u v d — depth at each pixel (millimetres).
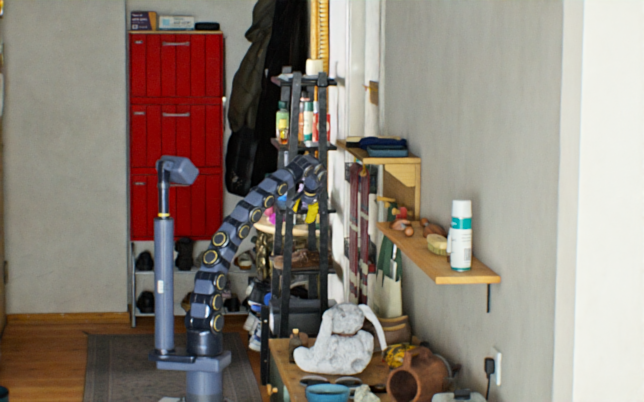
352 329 4683
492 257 4246
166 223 4314
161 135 8937
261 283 7985
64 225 8895
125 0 8992
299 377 4678
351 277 5806
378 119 6036
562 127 2685
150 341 8492
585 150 2583
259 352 8282
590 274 2611
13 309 8923
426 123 5156
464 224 4195
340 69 7185
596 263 2610
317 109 7267
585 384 2635
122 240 8944
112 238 8936
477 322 4433
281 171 4508
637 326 2632
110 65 8811
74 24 8759
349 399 4433
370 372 4746
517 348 3983
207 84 8927
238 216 4424
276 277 7454
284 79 7080
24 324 8922
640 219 2609
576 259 2609
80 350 8296
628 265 2617
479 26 4379
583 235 2601
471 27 4479
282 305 7019
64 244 8909
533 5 3801
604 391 2640
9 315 8916
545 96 3700
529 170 3851
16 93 8771
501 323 4151
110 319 8980
